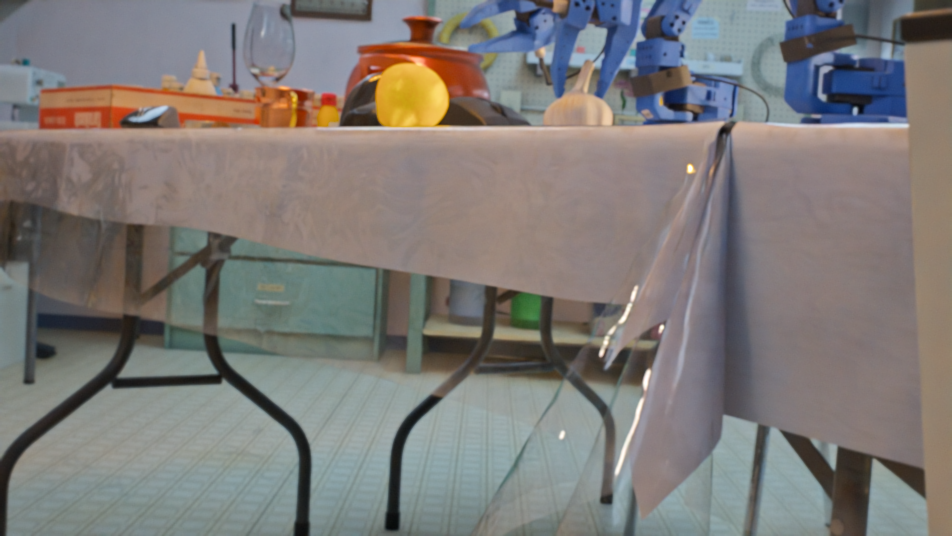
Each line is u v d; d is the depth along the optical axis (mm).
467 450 3389
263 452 3212
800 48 1125
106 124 1946
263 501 2731
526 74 5223
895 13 8314
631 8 1088
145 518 2543
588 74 1083
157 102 1980
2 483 2118
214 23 5255
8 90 4365
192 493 2762
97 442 3210
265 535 2475
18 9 4983
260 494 2789
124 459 3042
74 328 5328
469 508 2779
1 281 4184
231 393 4040
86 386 2191
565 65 1087
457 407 4038
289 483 2905
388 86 1024
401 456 2560
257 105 1906
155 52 5264
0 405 3612
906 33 395
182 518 2559
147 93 1968
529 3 1283
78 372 4264
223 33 5257
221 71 5266
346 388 4273
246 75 5266
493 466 3214
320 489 2867
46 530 2418
